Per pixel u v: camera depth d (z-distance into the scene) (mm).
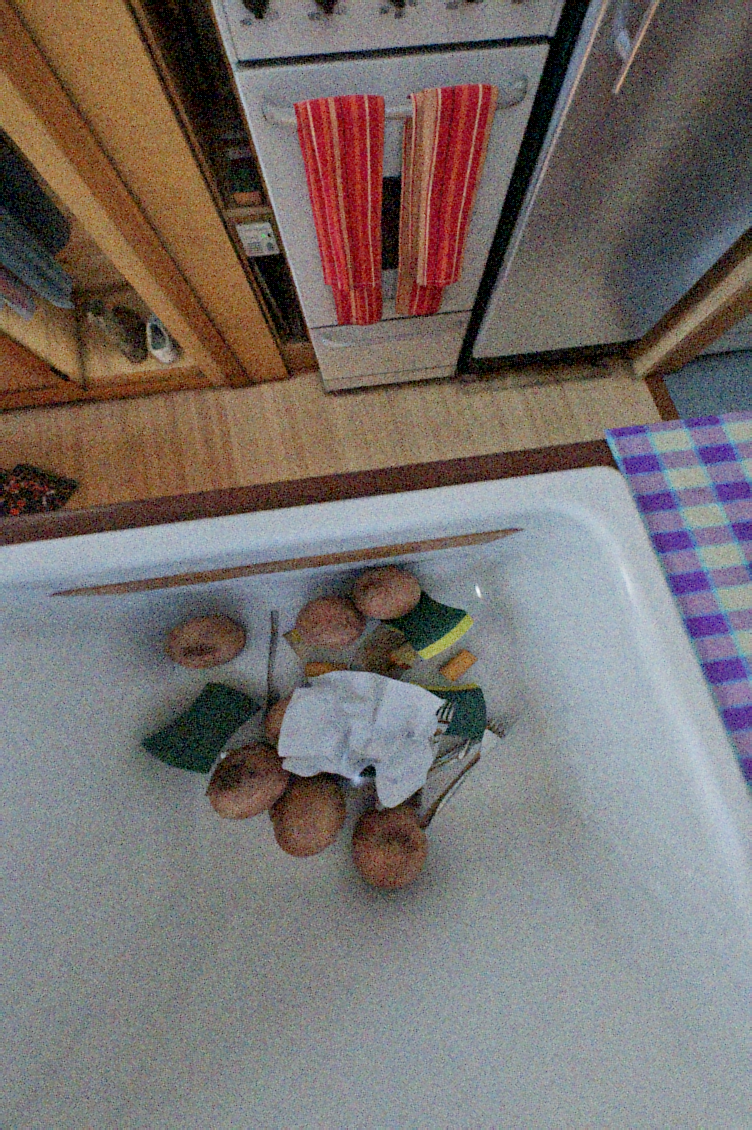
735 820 168
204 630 310
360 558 271
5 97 524
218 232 747
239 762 297
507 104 518
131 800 273
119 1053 208
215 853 330
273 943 264
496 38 479
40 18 463
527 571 296
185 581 256
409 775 297
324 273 739
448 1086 178
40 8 456
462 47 489
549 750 331
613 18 442
